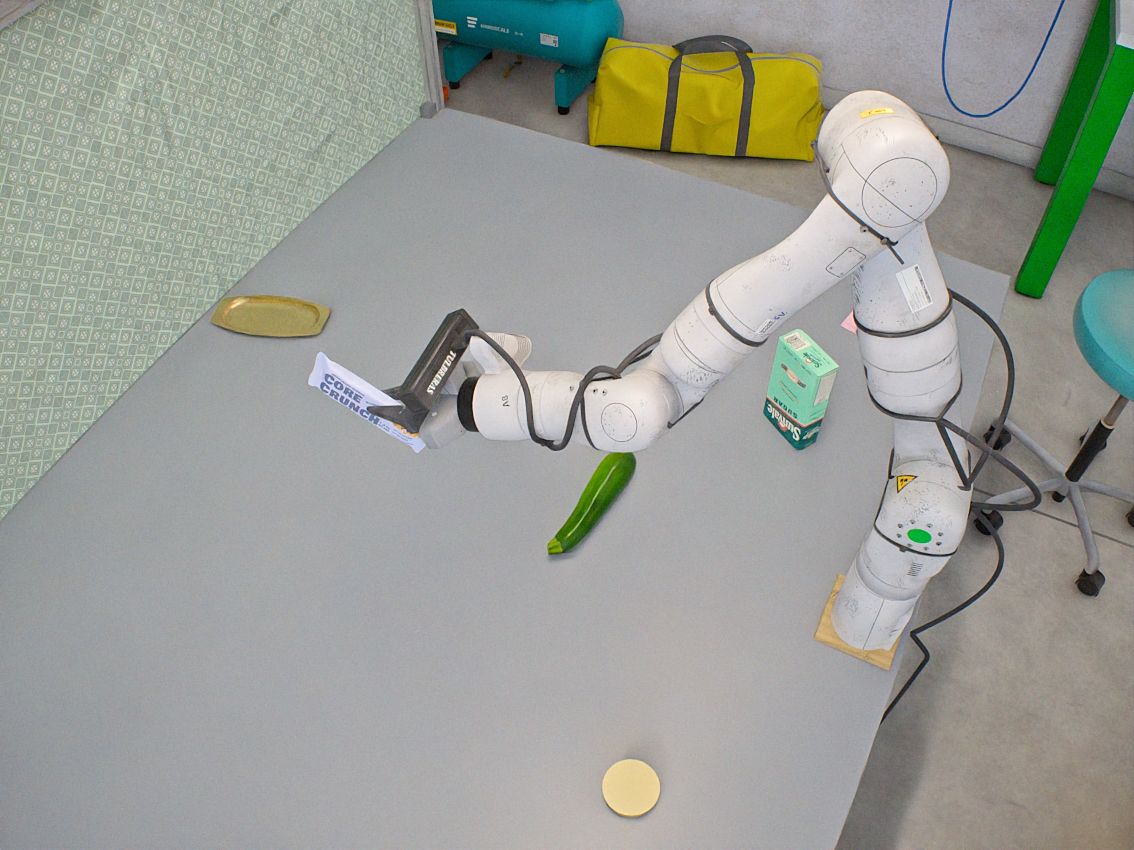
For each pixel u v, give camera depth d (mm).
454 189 1806
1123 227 2848
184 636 1190
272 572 1254
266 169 1601
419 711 1122
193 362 1519
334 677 1152
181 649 1178
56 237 1235
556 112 3296
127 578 1249
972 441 814
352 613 1212
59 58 1120
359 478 1355
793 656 1157
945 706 1835
